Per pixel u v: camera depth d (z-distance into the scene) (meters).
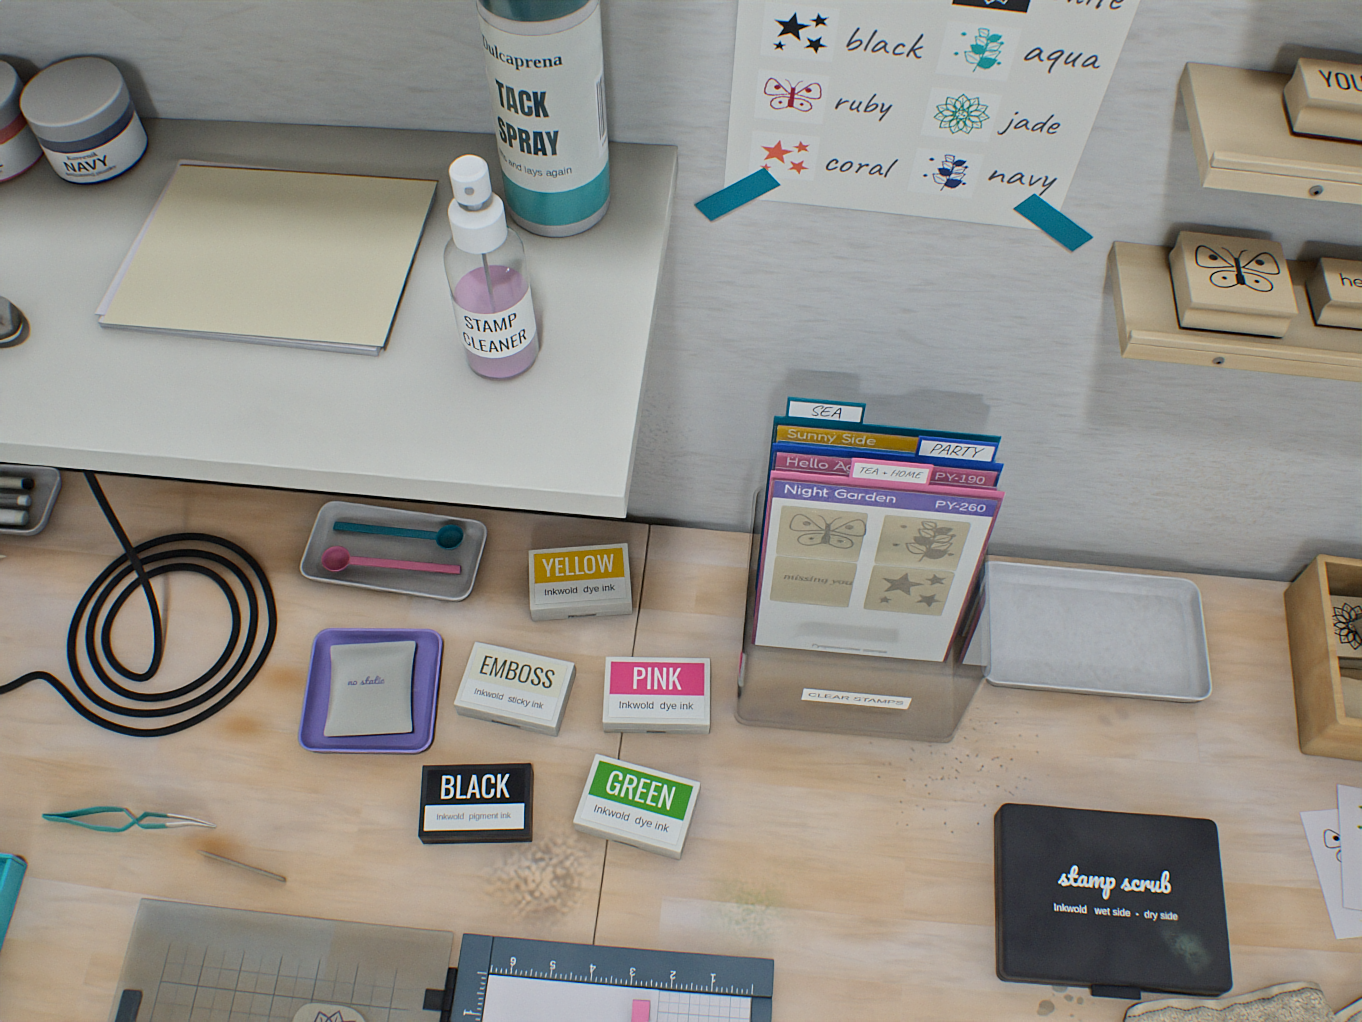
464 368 0.546
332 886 0.787
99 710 0.851
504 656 0.854
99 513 0.939
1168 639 0.881
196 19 0.581
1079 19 0.531
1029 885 0.765
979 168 0.613
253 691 0.860
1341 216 0.610
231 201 0.594
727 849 0.802
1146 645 0.878
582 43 0.499
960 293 0.696
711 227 0.673
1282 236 0.627
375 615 0.893
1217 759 0.833
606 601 0.878
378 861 0.796
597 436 0.526
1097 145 0.592
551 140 0.534
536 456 0.520
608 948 0.756
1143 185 0.610
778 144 0.615
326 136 0.629
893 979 0.756
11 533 0.921
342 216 0.588
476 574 0.911
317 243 0.578
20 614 0.891
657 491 0.913
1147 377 0.740
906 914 0.778
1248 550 0.895
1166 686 0.861
